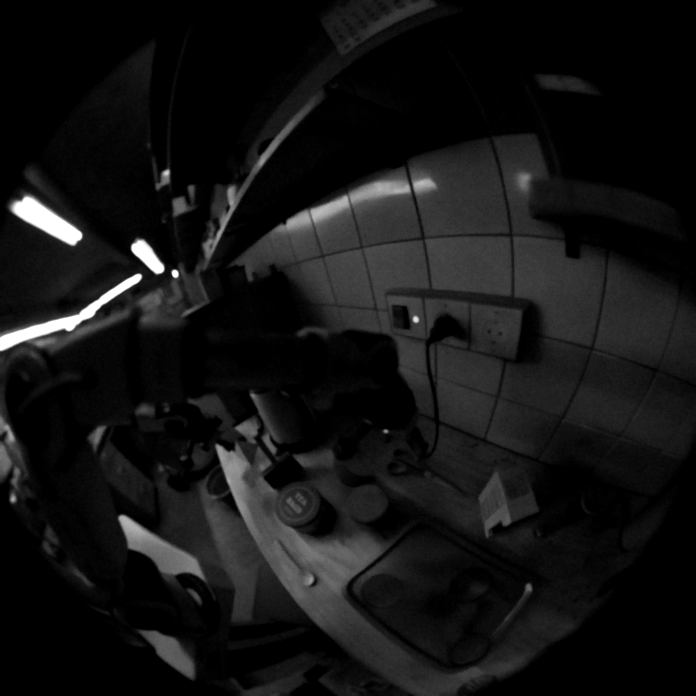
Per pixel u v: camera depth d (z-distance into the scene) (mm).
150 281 4777
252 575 677
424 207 276
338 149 238
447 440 452
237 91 247
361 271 463
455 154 184
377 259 411
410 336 417
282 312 782
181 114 227
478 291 286
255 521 366
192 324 124
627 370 104
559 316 192
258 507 401
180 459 293
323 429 596
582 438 193
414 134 202
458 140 167
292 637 206
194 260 2896
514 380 297
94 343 64
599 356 149
